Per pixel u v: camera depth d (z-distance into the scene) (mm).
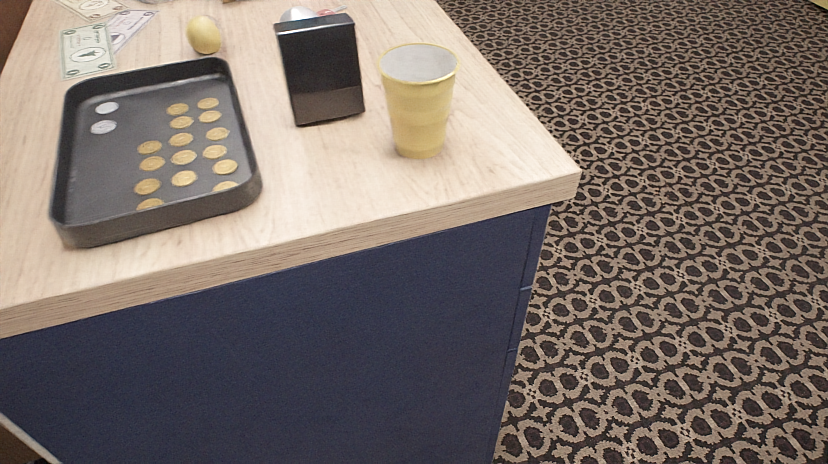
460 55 702
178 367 546
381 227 499
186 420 615
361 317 585
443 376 737
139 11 815
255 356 573
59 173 506
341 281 534
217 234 479
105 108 617
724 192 1836
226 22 783
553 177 528
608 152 2002
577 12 2853
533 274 638
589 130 2102
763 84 2319
